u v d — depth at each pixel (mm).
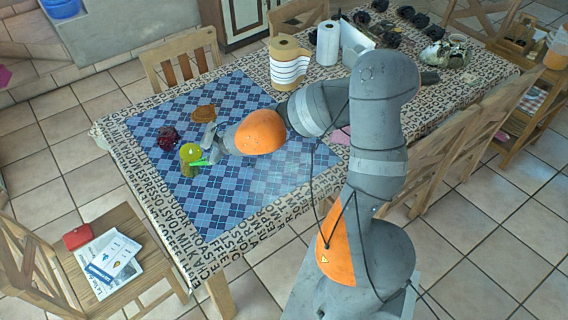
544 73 1999
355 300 997
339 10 2052
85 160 2649
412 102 1804
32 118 2949
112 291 1565
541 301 1940
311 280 1252
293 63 1771
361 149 840
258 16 3426
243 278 2060
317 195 1476
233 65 2031
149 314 1948
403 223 2257
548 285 1993
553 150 2599
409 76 804
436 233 2208
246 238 1353
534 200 2339
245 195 1475
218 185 1510
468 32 2569
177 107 1823
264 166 1568
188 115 1784
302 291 1229
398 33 2082
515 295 1963
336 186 1521
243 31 3419
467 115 1525
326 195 1507
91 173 2571
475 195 2374
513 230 2208
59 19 2927
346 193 878
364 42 1888
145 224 2298
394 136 813
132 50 3385
